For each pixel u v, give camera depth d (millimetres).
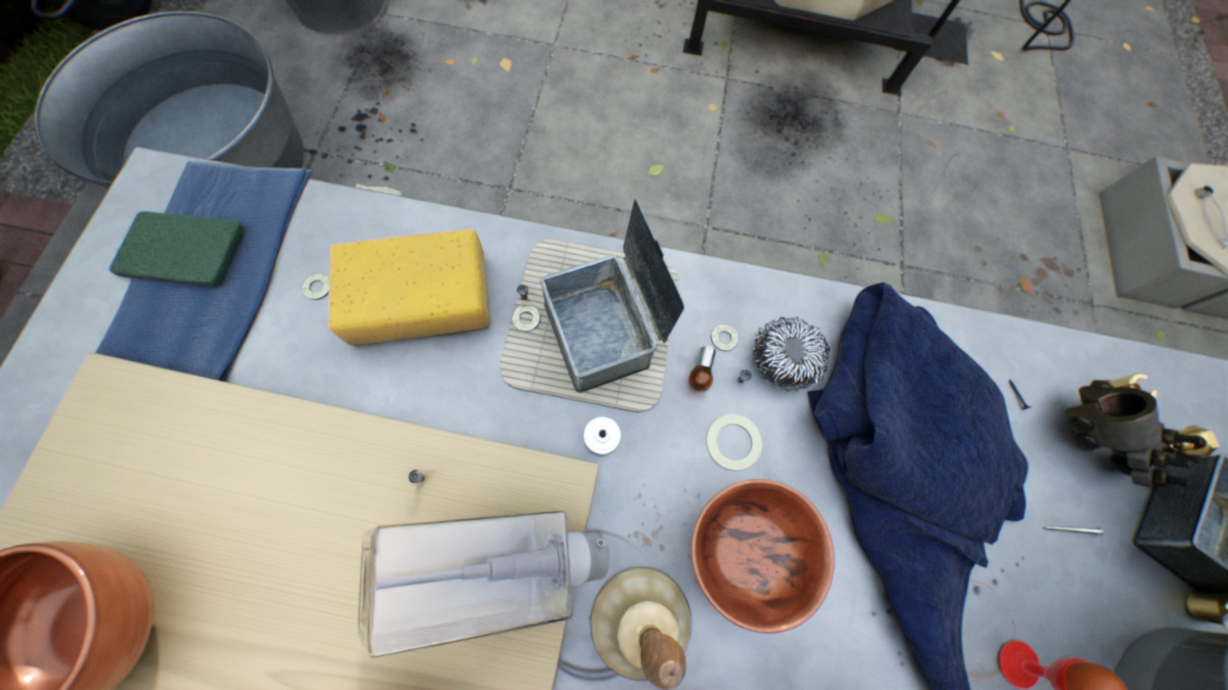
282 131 1380
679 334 499
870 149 1689
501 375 474
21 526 389
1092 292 1559
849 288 529
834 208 1599
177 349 460
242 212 511
